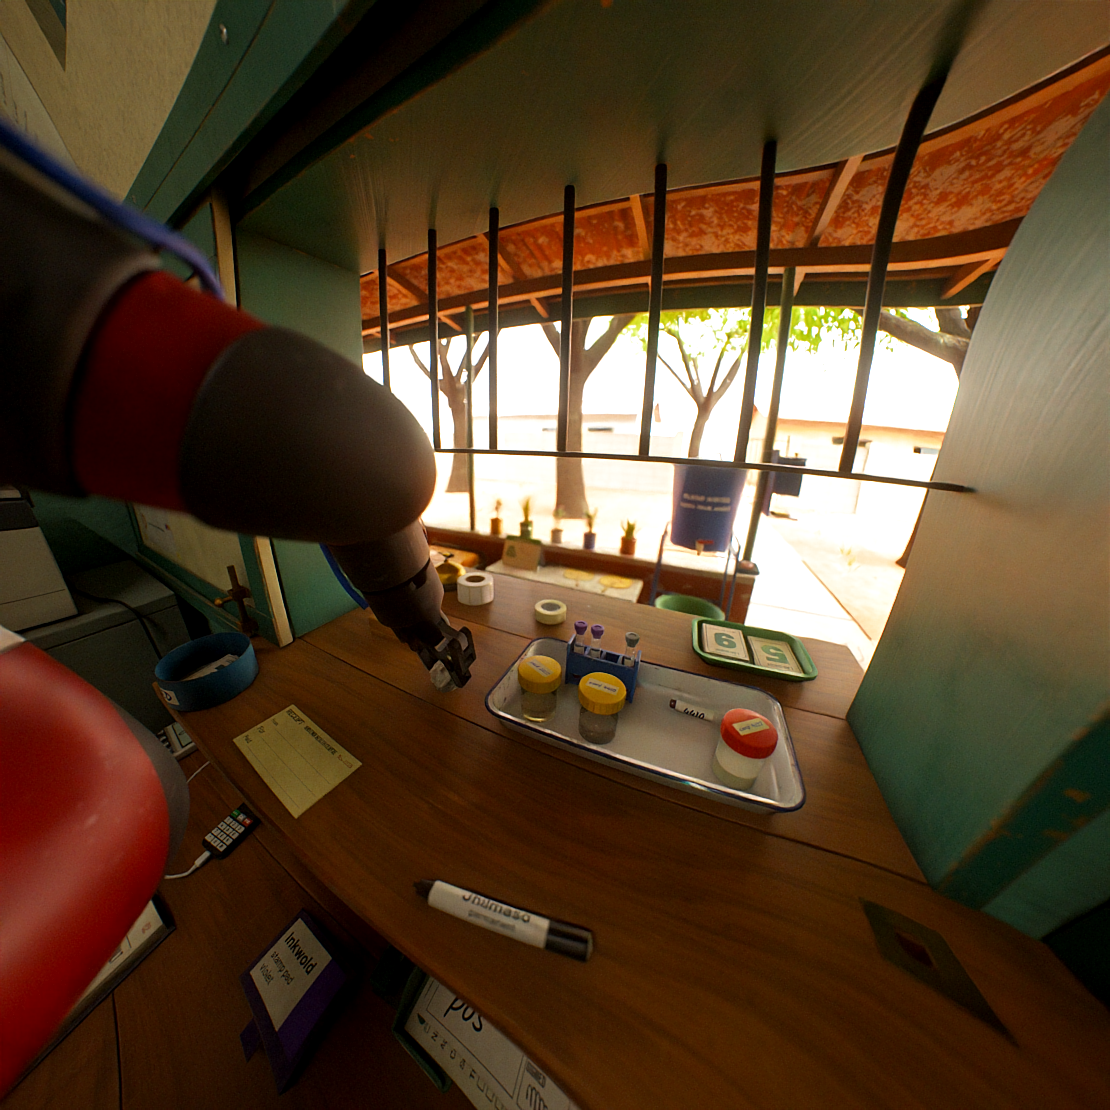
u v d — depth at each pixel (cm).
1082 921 16.3
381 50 20.3
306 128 25.2
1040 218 19.2
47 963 11.9
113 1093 24.6
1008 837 16.3
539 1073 24.1
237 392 9.1
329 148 24.1
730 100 19.4
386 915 18.9
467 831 25.0
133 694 57.9
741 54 17.0
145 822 16.4
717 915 19.0
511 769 30.7
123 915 14.3
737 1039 13.9
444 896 19.4
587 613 60.7
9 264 5.8
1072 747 14.2
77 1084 25.1
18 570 44.9
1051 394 16.9
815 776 28.5
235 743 30.6
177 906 33.8
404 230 37.4
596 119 21.8
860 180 114.7
